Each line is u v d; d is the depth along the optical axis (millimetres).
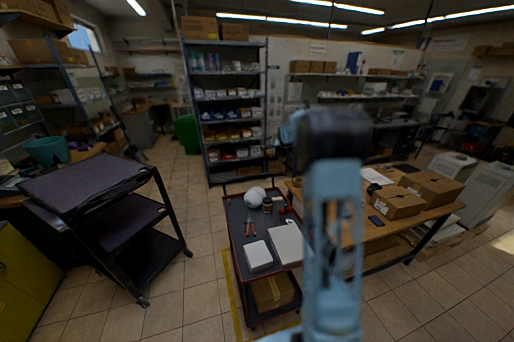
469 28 3847
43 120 1853
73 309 1371
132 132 4056
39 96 1846
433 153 4185
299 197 1326
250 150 2821
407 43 5169
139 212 1397
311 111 290
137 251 1633
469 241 1946
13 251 1177
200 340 1230
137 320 1325
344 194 290
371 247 1645
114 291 1503
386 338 1228
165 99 4706
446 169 1979
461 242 1911
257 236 1035
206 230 2116
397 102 3515
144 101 4872
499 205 1741
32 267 1286
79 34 3114
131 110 4049
